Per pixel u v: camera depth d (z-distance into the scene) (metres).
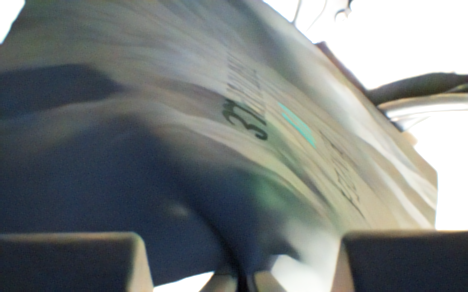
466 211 0.342
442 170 0.338
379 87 0.330
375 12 0.323
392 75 0.329
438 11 0.324
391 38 0.326
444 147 0.336
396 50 0.327
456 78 0.330
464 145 0.336
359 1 0.305
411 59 0.327
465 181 0.339
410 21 0.324
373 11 0.323
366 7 0.323
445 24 0.325
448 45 0.327
